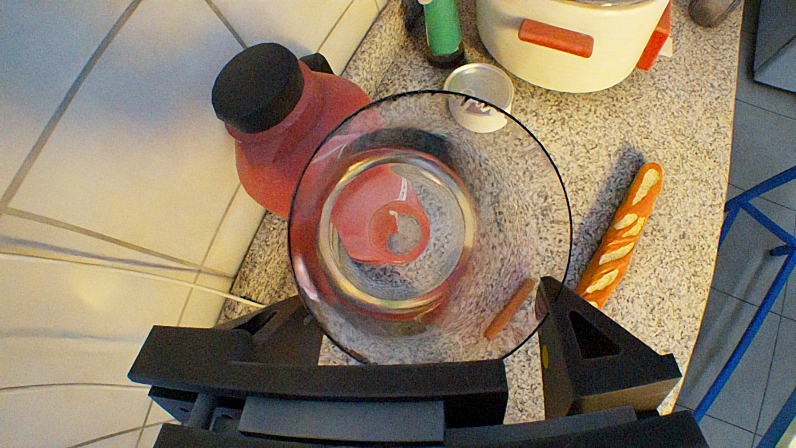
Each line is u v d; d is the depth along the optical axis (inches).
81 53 6.76
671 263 15.55
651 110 17.67
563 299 4.30
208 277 14.44
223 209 14.06
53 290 7.88
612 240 15.42
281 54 7.65
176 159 10.94
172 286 12.54
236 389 2.67
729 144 16.37
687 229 15.78
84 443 9.91
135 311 10.99
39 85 6.26
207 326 15.24
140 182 9.83
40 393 8.20
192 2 8.92
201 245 13.48
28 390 6.54
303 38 14.44
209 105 11.42
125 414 11.37
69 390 8.99
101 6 6.75
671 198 16.32
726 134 16.54
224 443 2.28
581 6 12.15
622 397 3.29
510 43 16.20
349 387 2.63
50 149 6.88
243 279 15.95
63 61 6.50
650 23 12.89
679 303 14.99
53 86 6.50
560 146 18.01
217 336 3.12
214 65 10.86
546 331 4.41
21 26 5.68
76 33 6.52
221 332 3.16
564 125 18.27
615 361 3.45
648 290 15.47
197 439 2.30
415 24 21.59
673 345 14.55
